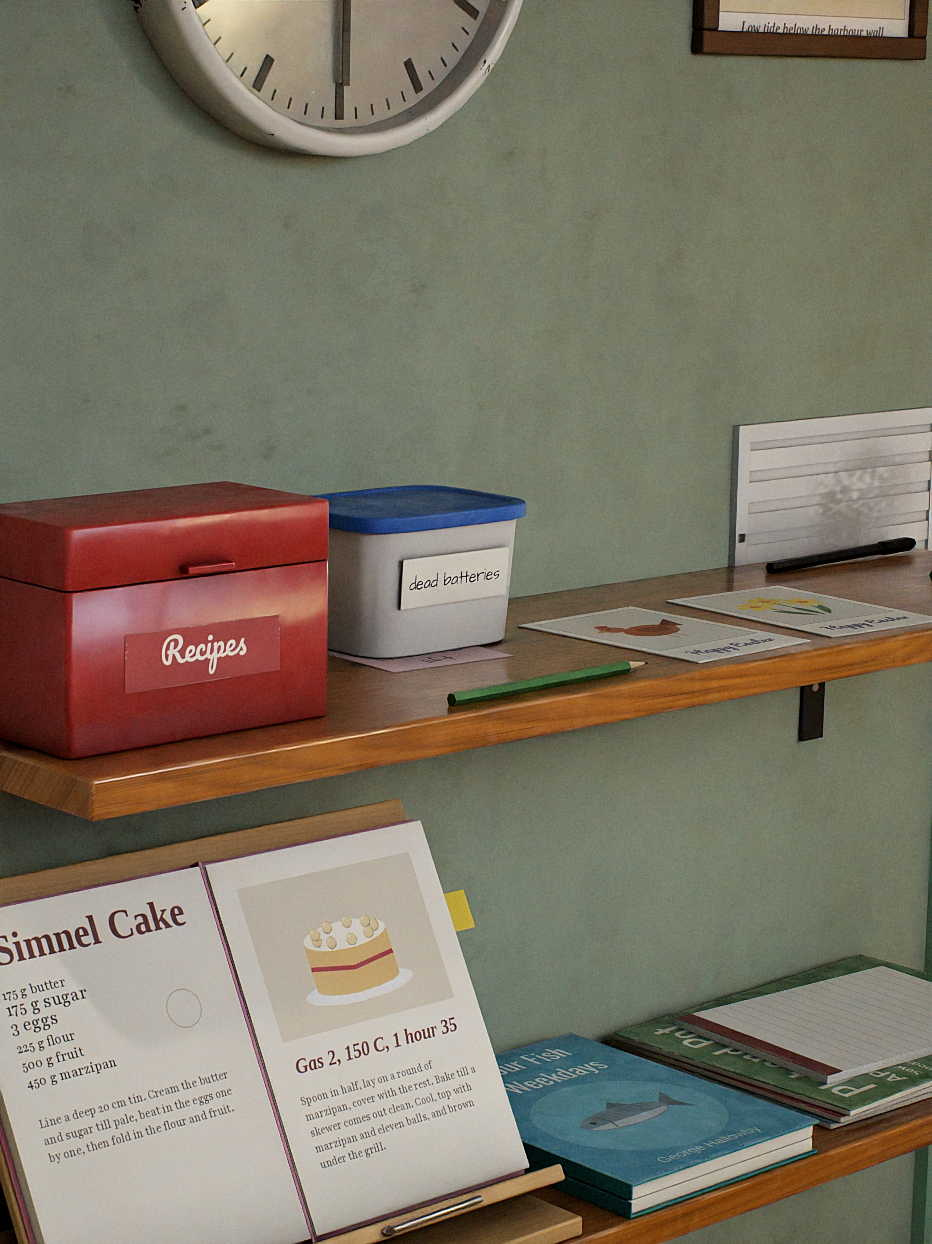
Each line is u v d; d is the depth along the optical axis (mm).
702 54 1988
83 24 1645
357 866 1743
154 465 1724
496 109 1867
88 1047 1588
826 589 1990
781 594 1960
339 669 1693
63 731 1456
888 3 2103
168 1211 1583
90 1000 1599
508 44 1866
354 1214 1656
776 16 2025
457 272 1865
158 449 1724
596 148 1933
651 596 1951
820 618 1875
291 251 1771
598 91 1927
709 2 1969
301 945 1698
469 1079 1740
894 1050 1993
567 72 1905
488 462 1908
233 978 1662
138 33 1672
